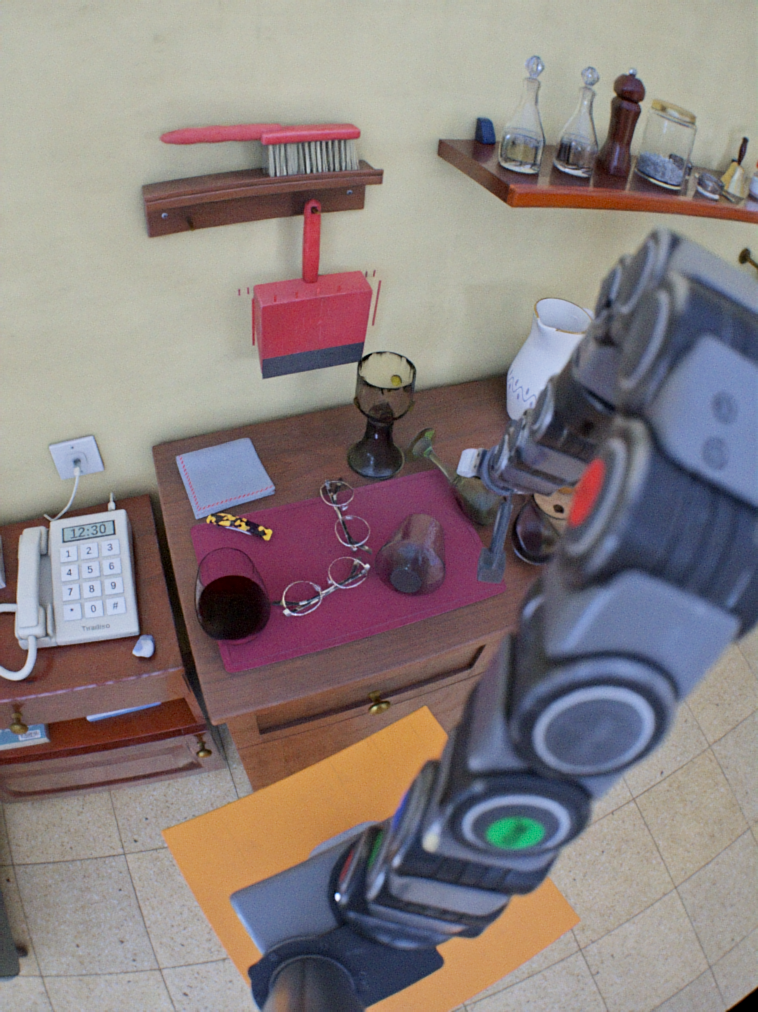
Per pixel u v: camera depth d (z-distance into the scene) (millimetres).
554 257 977
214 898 491
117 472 1008
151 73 570
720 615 138
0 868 1106
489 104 728
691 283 155
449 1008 404
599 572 149
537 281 1007
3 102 522
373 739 630
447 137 754
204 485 912
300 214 766
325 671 723
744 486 137
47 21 470
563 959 1013
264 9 551
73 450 929
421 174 789
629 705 149
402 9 592
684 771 1357
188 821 551
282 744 868
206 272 801
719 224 1032
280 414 1042
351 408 1052
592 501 158
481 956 447
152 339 848
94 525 924
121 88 571
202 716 1049
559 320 967
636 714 149
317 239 766
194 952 1038
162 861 1204
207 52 573
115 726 1050
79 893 1106
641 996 885
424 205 830
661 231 195
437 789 212
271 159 708
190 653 1218
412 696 887
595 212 926
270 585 803
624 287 216
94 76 546
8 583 896
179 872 1188
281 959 318
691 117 644
